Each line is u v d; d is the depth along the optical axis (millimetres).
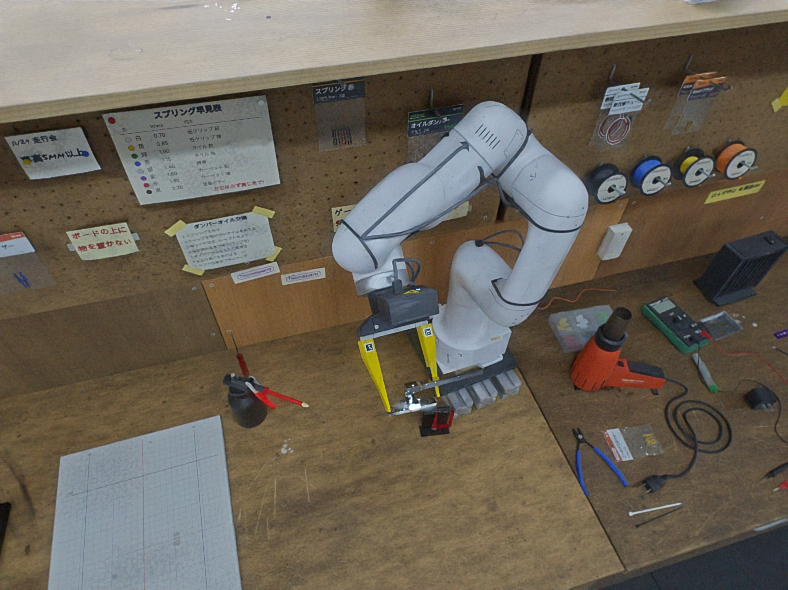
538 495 926
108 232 799
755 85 981
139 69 590
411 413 1029
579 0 732
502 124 650
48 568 844
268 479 941
